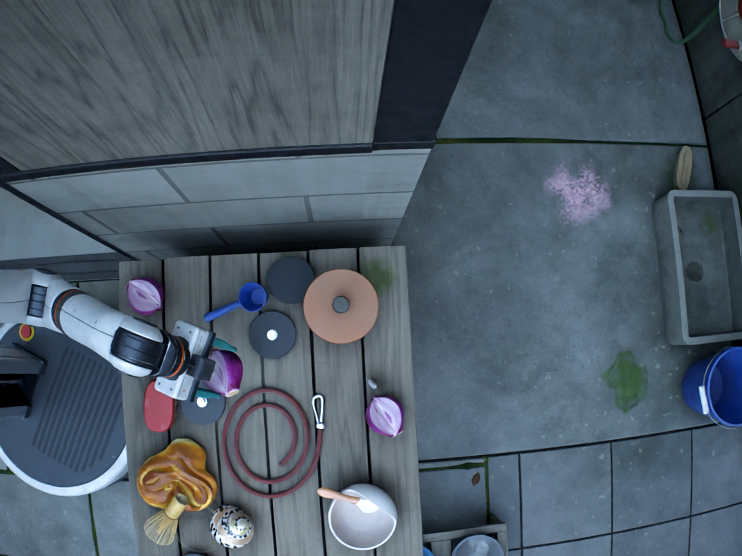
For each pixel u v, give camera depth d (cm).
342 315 106.5
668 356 190.3
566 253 191.9
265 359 119.4
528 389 185.9
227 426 116.6
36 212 181.9
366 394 121.6
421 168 95.2
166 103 64.5
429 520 179.1
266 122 73.0
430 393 183.8
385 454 118.7
